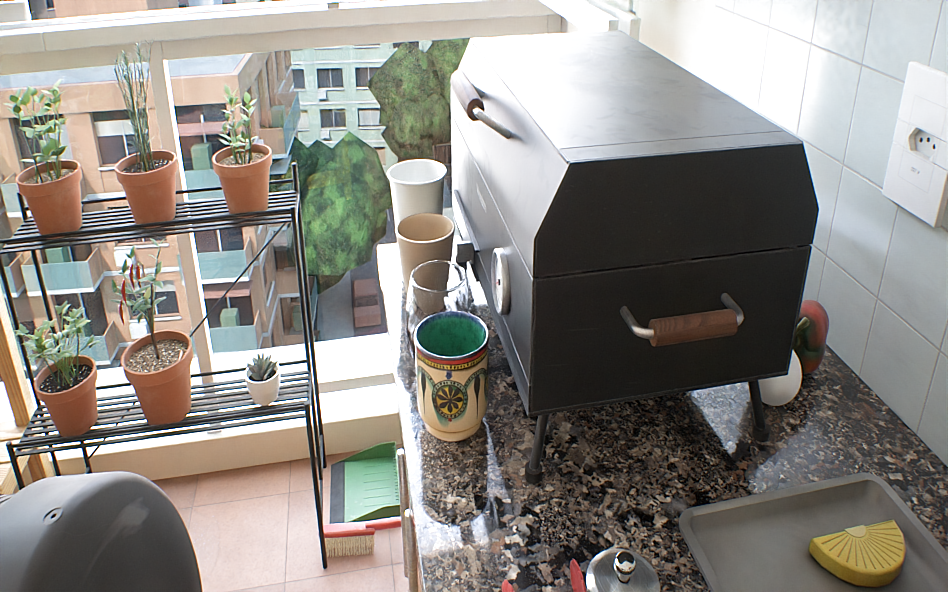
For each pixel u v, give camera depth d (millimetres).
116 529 235
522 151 695
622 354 675
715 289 668
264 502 2069
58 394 1567
